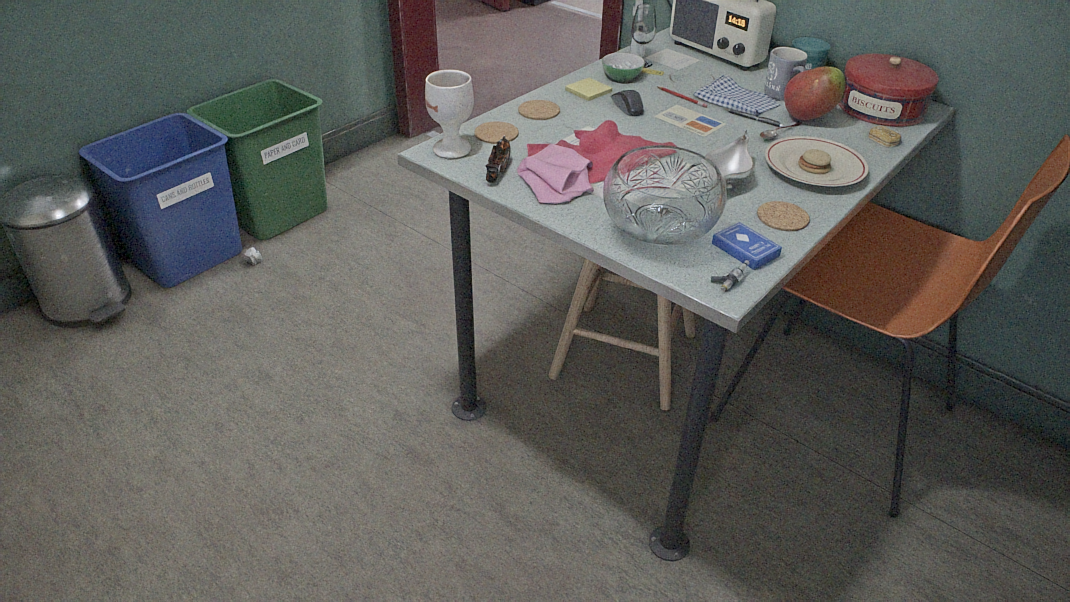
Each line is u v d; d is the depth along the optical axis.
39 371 2.094
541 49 3.929
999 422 2.006
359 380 2.091
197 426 1.954
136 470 1.842
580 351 2.194
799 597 1.616
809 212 1.395
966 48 1.685
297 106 2.601
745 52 1.849
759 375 2.130
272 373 2.106
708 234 1.334
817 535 1.735
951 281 1.712
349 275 2.449
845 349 2.218
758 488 1.834
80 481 1.813
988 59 1.667
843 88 1.600
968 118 1.751
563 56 3.862
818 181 1.449
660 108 1.716
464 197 1.462
